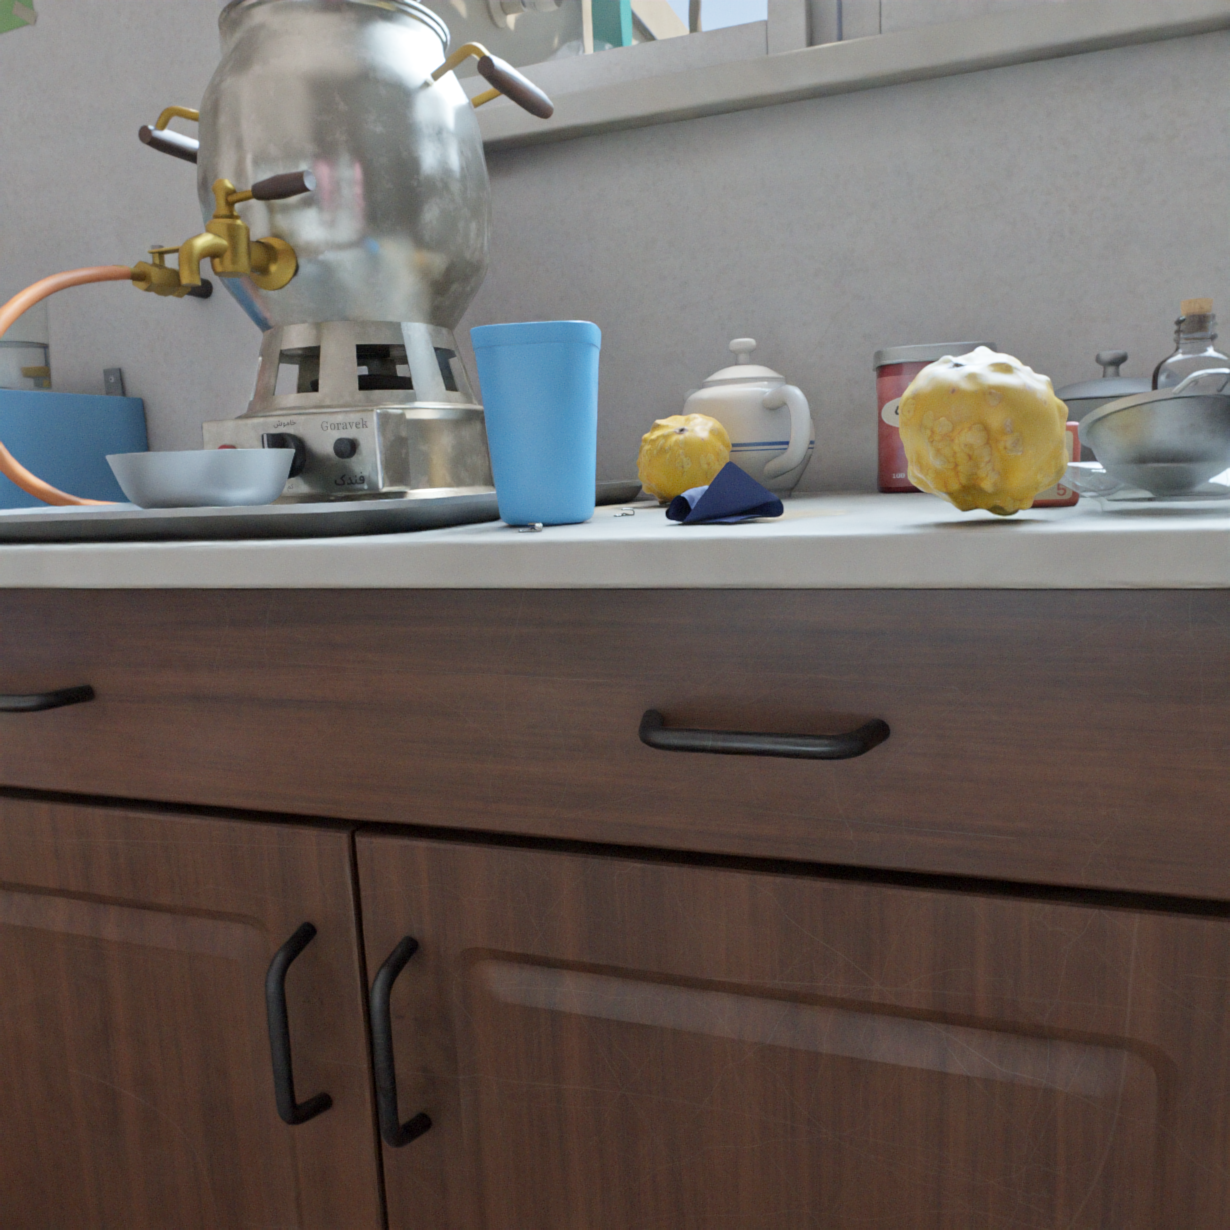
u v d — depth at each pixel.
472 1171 0.530
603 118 0.890
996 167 0.815
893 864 0.428
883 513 0.500
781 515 0.475
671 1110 0.483
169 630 0.546
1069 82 0.789
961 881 0.432
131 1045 0.604
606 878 0.476
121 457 0.602
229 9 0.717
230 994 0.570
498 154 0.959
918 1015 0.435
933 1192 0.443
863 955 0.438
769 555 0.396
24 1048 0.637
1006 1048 0.426
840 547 0.386
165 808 0.578
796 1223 0.469
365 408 0.717
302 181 0.635
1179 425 0.403
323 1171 0.565
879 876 0.441
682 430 0.678
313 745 0.524
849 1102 0.451
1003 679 0.401
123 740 0.569
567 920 0.487
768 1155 0.468
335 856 0.530
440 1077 0.527
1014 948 0.415
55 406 1.039
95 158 1.122
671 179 0.907
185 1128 0.598
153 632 0.550
